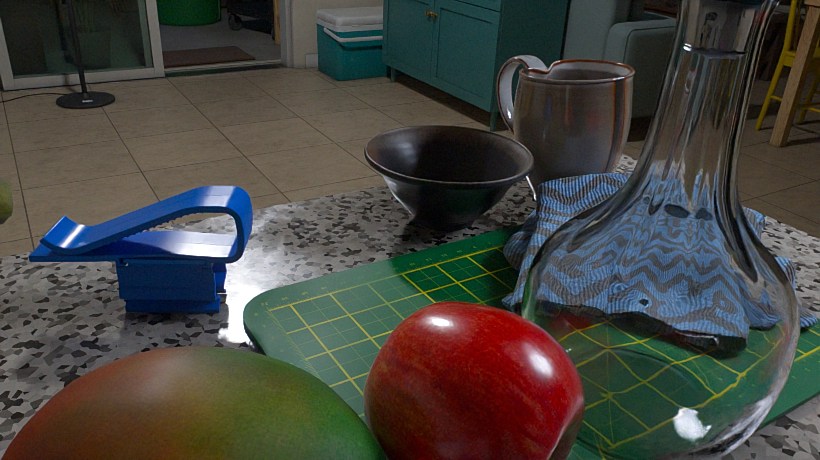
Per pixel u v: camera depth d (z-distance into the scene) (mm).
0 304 390
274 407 209
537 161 513
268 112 3755
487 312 255
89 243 365
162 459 185
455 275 434
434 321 252
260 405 207
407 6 4020
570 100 481
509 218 522
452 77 3761
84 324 376
